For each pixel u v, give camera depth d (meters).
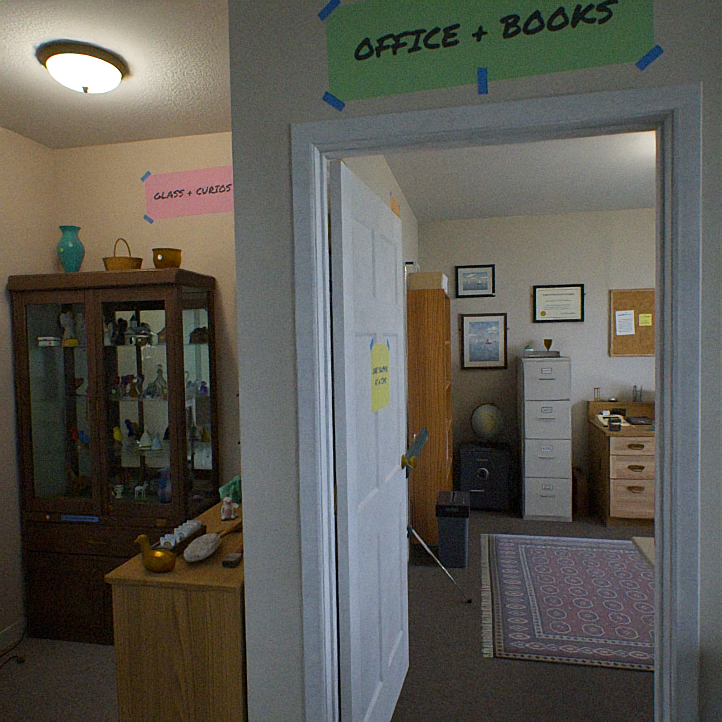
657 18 1.343
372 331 1.976
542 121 1.396
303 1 1.514
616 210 4.983
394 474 2.303
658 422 1.433
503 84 1.420
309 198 1.523
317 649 1.575
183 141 3.019
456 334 5.313
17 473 2.903
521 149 3.331
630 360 5.014
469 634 2.850
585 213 5.036
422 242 5.340
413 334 4.065
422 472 4.096
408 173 3.770
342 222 1.649
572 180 4.017
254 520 1.609
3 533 2.814
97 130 2.909
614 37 1.363
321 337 1.570
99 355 2.738
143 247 3.094
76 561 2.815
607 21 1.364
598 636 2.796
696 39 1.328
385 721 2.119
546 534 4.268
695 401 1.347
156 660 1.693
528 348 5.061
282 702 1.616
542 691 2.381
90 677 2.545
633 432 4.314
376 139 1.490
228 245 2.993
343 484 1.681
